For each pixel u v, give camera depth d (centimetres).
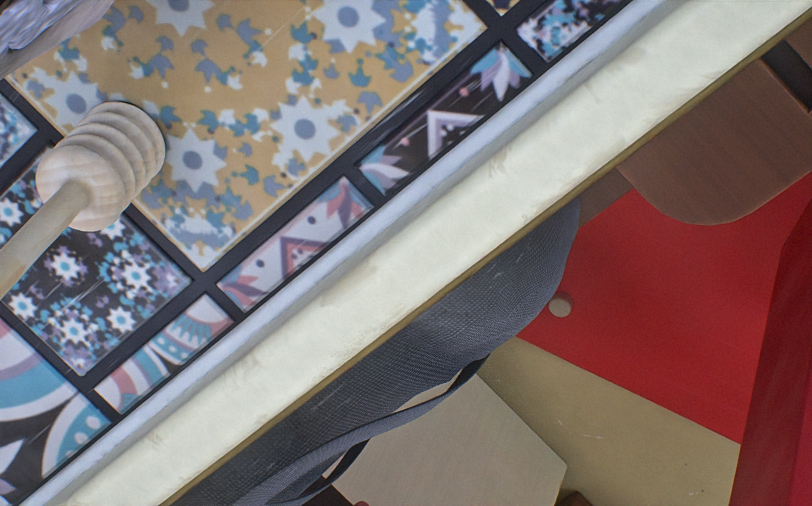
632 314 136.6
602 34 36.0
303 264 40.4
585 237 134.4
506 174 36.0
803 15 33.1
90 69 39.4
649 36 33.9
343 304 38.7
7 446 45.8
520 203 36.2
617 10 35.4
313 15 37.2
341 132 38.4
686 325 135.7
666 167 69.5
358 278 38.3
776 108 67.0
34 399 44.7
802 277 115.7
